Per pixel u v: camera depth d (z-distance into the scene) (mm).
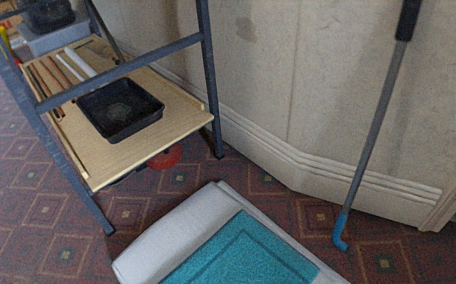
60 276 806
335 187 885
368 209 883
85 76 1221
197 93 1190
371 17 547
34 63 1388
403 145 704
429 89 583
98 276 805
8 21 2081
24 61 2010
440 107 595
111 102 1043
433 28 503
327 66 662
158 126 925
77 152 860
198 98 1197
